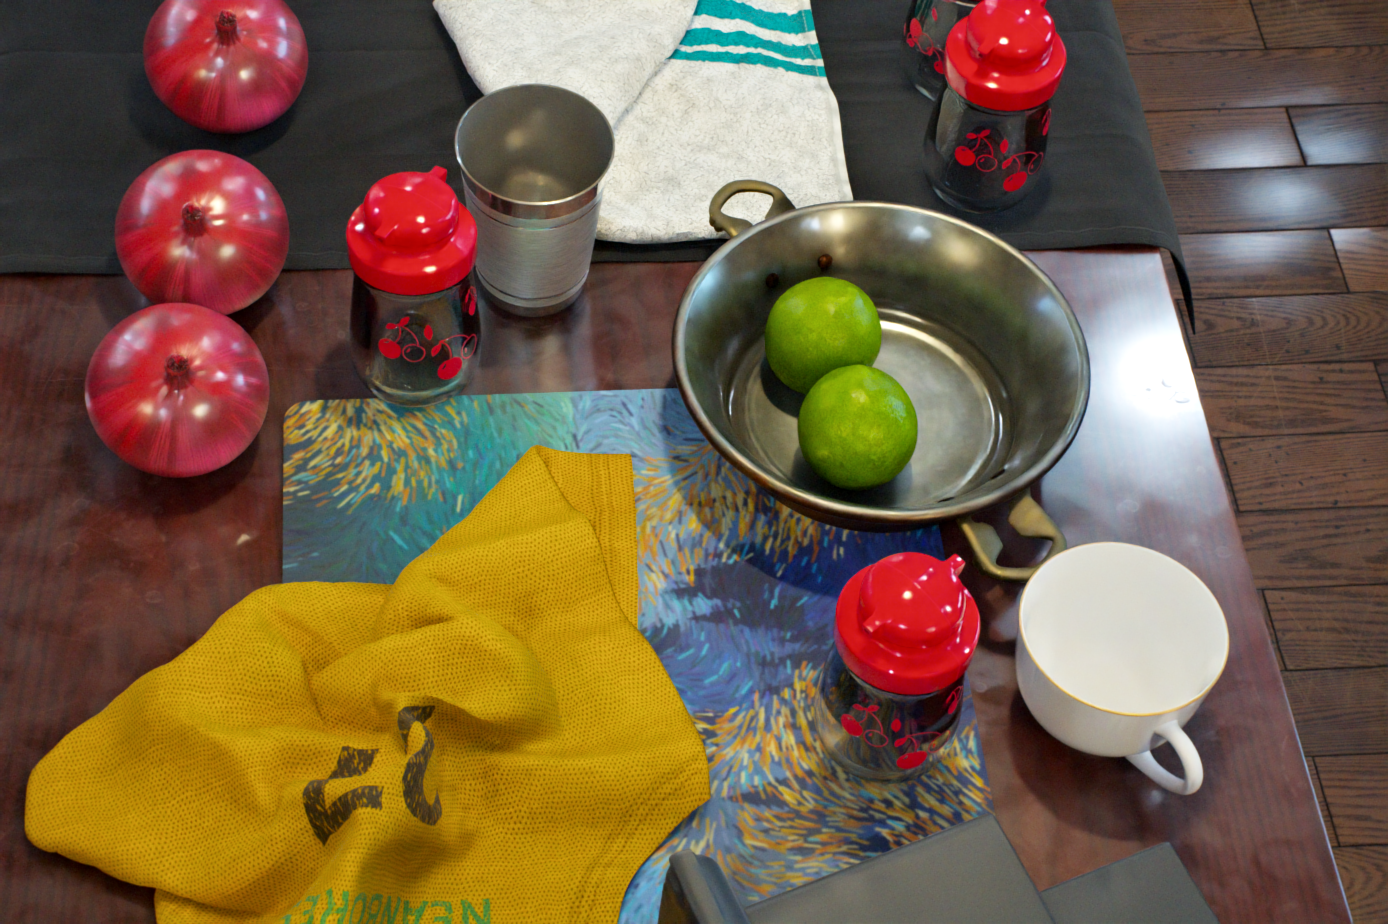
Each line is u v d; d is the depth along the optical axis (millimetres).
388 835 1013
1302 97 2325
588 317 1266
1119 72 1401
